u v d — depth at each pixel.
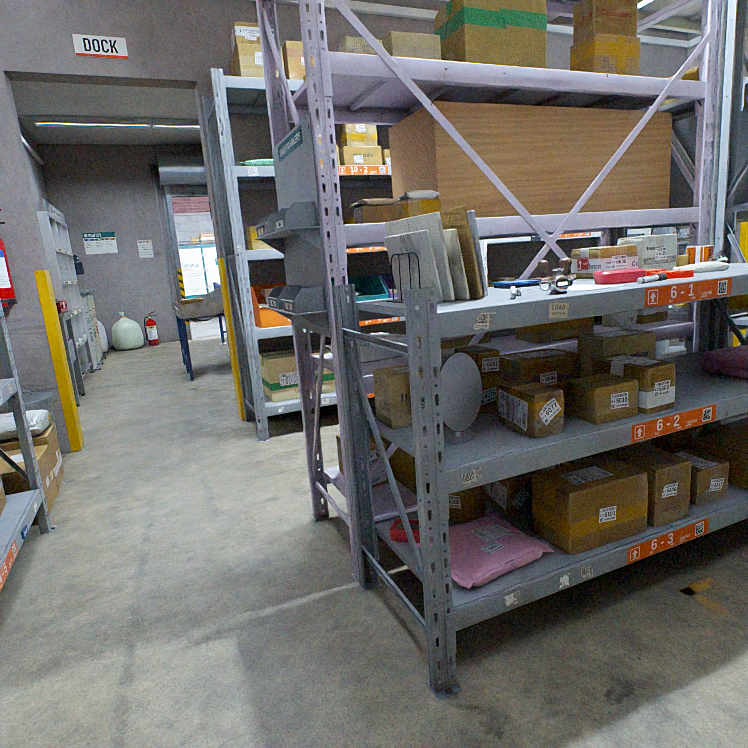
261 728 1.205
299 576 1.782
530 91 1.936
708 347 2.198
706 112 2.007
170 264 8.155
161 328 8.253
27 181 3.011
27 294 3.051
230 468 2.804
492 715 1.193
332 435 3.211
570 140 1.935
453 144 1.752
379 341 1.303
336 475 2.091
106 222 7.725
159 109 6.169
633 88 1.854
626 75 1.833
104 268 7.811
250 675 1.365
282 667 1.384
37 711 1.303
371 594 1.657
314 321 1.567
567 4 2.232
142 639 1.532
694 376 1.794
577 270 1.789
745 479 1.726
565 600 1.559
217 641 1.500
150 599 1.719
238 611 1.624
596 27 1.857
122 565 1.936
